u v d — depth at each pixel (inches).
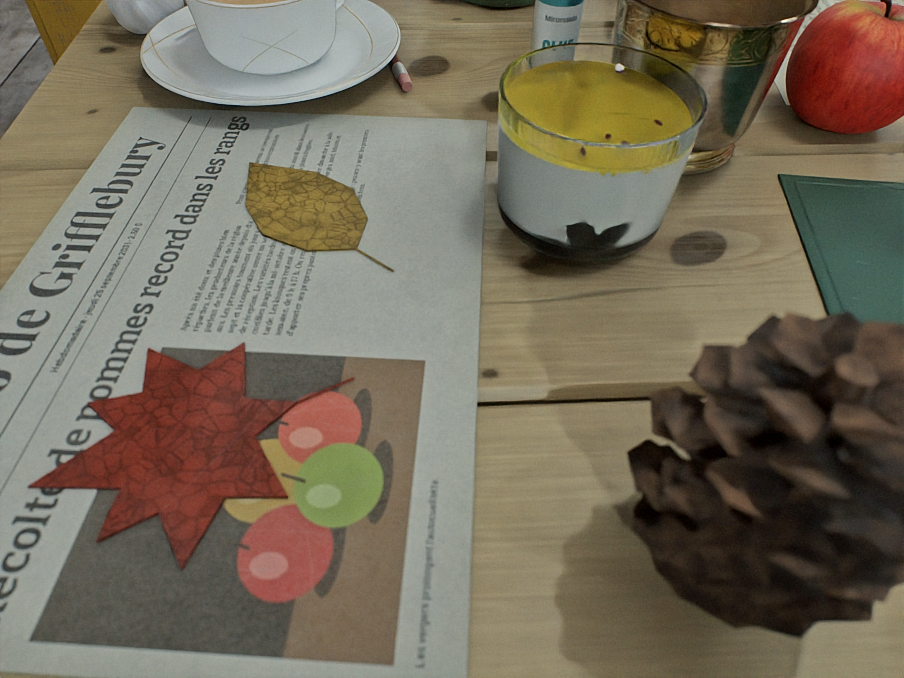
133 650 7.14
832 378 5.07
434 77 15.66
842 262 11.33
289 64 14.61
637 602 7.55
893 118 13.31
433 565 7.79
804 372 5.79
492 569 7.79
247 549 7.90
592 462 8.76
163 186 12.68
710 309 10.65
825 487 4.81
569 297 10.81
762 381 5.43
